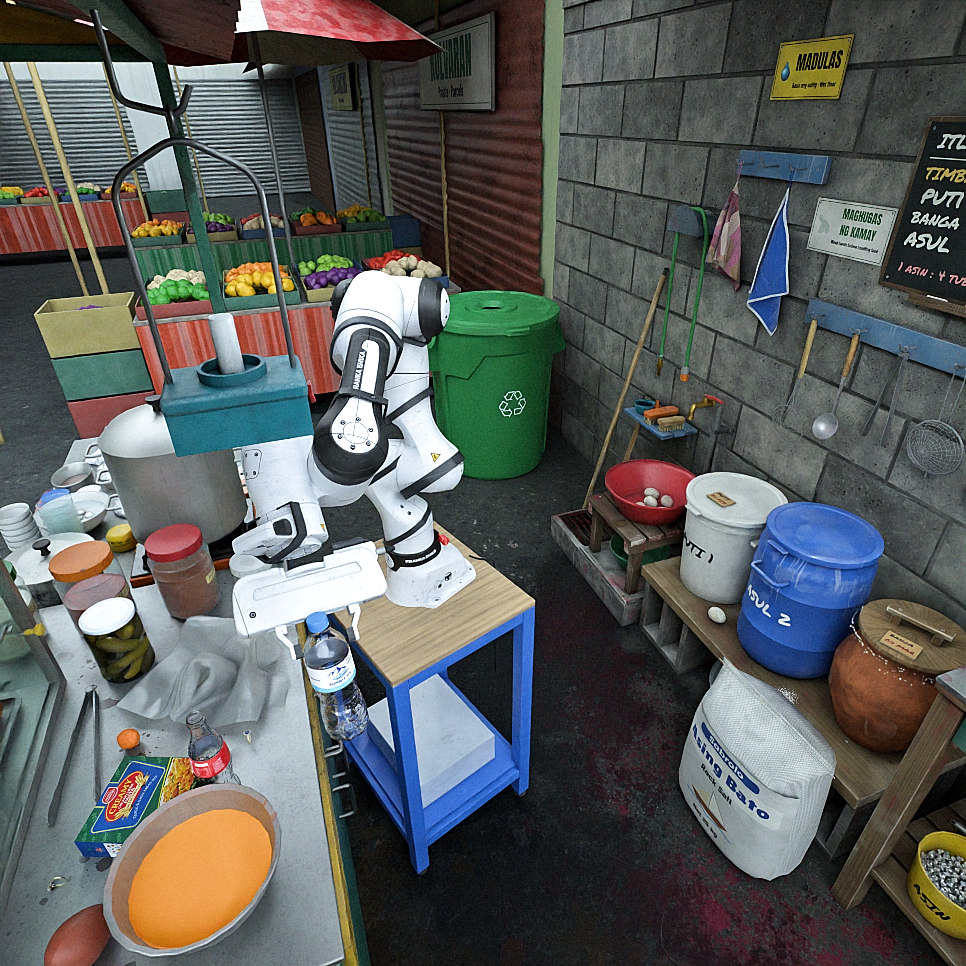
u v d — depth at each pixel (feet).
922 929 4.400
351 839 5.640
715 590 6.699
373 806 5.903
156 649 3.853
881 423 5.679
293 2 9.734
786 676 5.883
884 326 5.393
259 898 2.379
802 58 5.707
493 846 5.567
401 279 3.661
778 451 6.947
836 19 5.345
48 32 2.791
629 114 8.315
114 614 3.486
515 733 5.509
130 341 12.080
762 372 6.946
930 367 5.158
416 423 4.060
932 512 5.385
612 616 8.039
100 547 3.852
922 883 4.382
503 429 10.435
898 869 4.729
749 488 6.664
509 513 10.104
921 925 4.407
